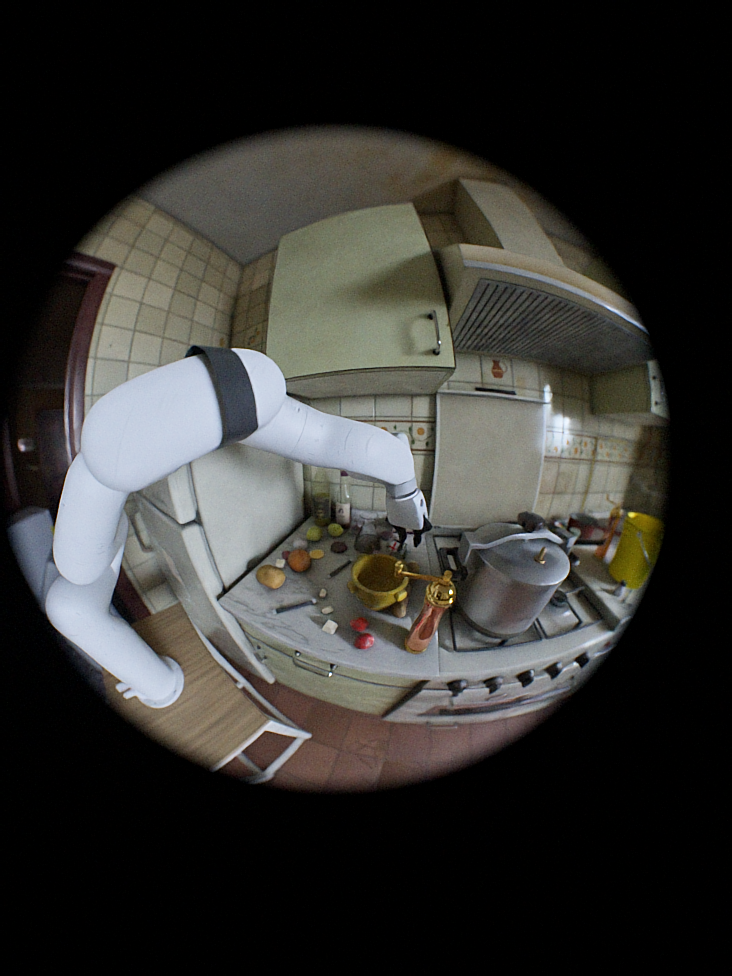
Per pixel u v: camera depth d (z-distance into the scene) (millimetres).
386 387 560
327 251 352
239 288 837
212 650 354
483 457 565
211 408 112
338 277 364
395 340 358
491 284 186
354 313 375
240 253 670
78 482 73
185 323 606
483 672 137
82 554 67
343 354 405
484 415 545
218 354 107
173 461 103
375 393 669
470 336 409
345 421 253
